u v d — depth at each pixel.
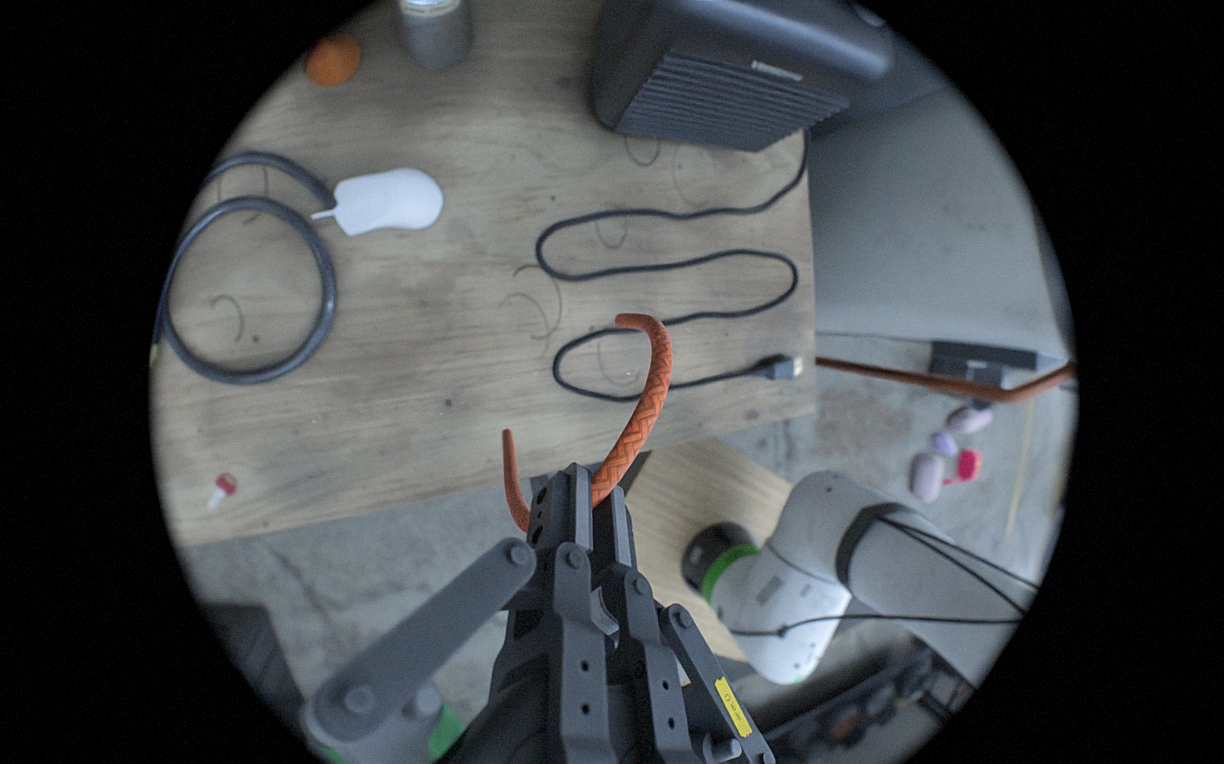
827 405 1.745
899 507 0.428
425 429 0.435
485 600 0.087
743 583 0.593
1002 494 2.387
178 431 0.357
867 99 0.786
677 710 0.093
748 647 0.540
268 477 0.396
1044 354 0.511
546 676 0.087
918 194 0.515
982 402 1.791
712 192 0.471
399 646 0.069
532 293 0.438
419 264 0.400
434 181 0.388
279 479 0.400
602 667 0.089
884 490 1.976
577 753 0.069
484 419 0.451
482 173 0.399
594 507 0.151
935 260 0.526
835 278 0.725
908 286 0.595
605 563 0.130
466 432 0.448
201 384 0.358
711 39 0.247
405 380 0.419
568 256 0.441
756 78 0.287
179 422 0.356
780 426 1.694
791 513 0.541
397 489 0.439
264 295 0.363
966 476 2.091
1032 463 2.464
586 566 0.115
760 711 2.089
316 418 0.401
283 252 0.360
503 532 1.444
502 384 0.449
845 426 1.802
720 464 0.704
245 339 0.365
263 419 0.385
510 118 0.394
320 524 1.257
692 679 0.115
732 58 0.266
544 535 0.123
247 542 1.195
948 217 0.481
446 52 0.343
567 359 0.464
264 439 0.389
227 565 1.184
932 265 0.535
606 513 0.145
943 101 0.477
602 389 0.483
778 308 0.528
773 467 1.728
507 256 0.423
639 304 0.474
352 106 0.350
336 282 0.381
